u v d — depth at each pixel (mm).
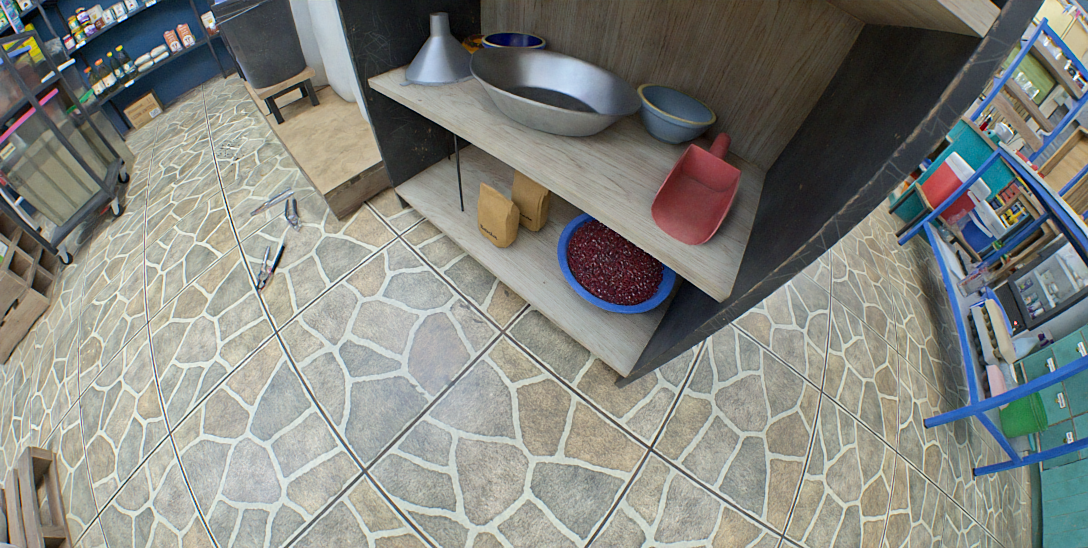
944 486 423
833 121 252
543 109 398
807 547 415
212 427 440
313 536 379
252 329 604
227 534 317
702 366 699
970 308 601
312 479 446
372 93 590
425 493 479
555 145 446
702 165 411
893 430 578
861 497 470
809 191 241
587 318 645
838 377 694
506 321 724
